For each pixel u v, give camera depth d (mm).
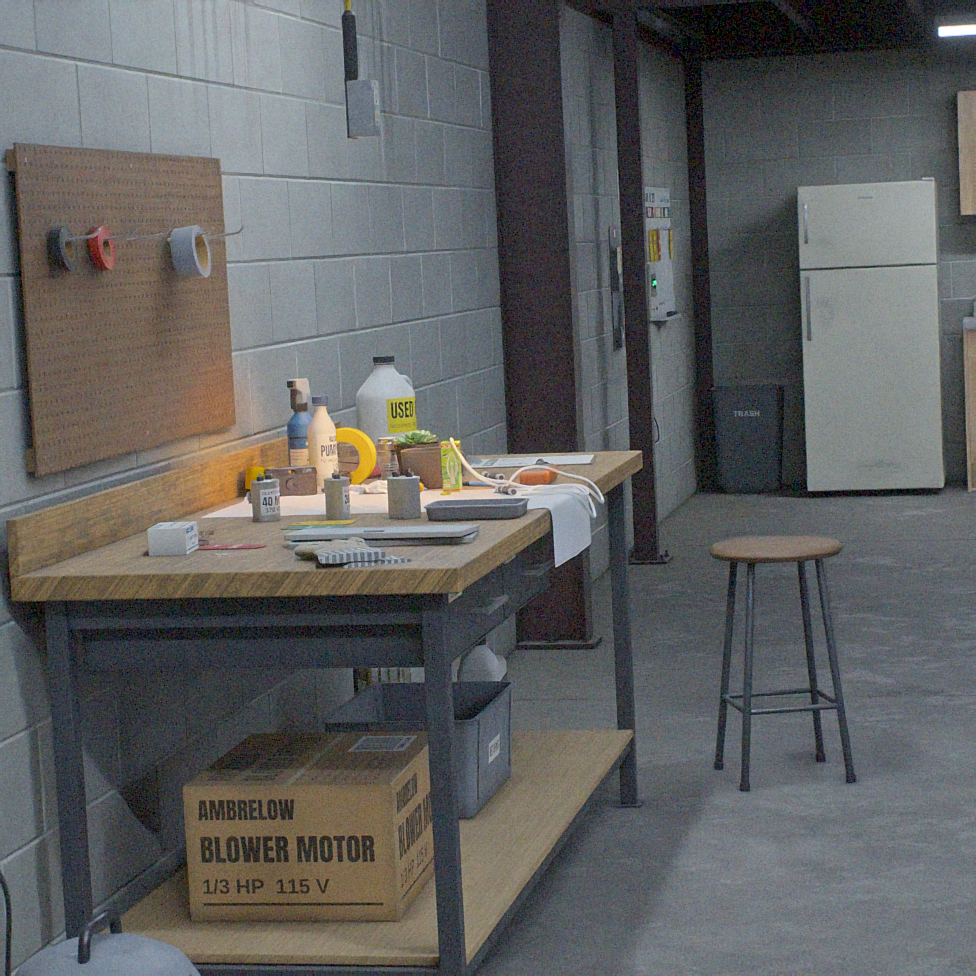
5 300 4491
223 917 4725
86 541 4736
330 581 4303
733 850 5905
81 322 4783
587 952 5119
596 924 5324
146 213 5161
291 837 4685
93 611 4457
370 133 4737
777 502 13383
